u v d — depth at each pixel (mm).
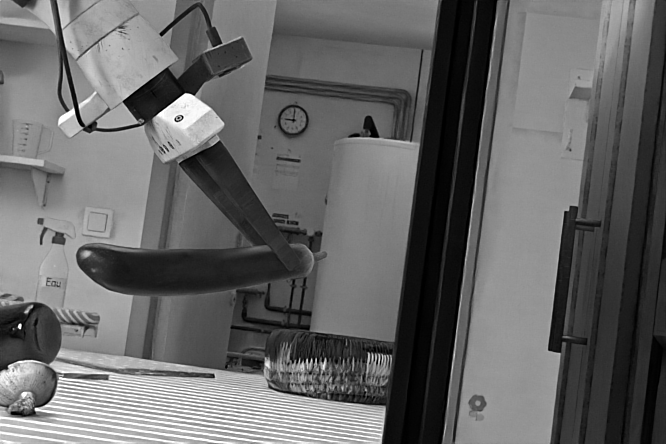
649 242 1285
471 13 602
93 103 1017
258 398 1626
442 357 581
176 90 1010
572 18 3144
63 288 2885
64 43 960
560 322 1549
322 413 1527
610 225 1518
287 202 6375
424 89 6364
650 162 1294
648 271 1156
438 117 592
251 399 1595
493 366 3080
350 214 5348
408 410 587
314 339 1758
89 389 1443
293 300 6324
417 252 587
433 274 592
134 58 983
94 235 3199
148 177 3209
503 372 3076
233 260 1026
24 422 1052
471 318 3096
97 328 2930
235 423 1272
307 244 6344
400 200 5316
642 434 1080
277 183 6384
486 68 593
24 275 3215
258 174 6403
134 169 3215
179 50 3224
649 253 1164
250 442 1123
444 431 578
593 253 1601
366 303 5272
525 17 3156
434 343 582
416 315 584
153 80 1000
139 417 1209
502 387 3073
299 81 6409
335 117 6394
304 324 6307
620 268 1315
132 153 3219
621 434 1271
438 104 592
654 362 1081
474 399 3075
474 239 585
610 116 1604
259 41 3998
